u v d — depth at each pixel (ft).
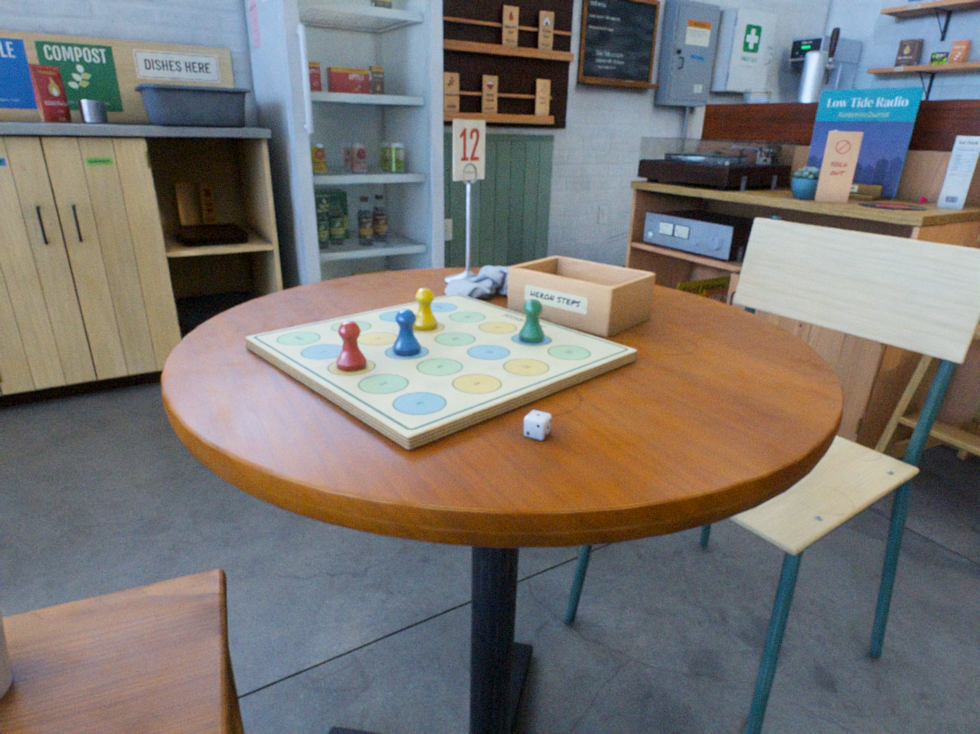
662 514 1.210
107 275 6.820
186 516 5.094
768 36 12.758
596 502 1.189
